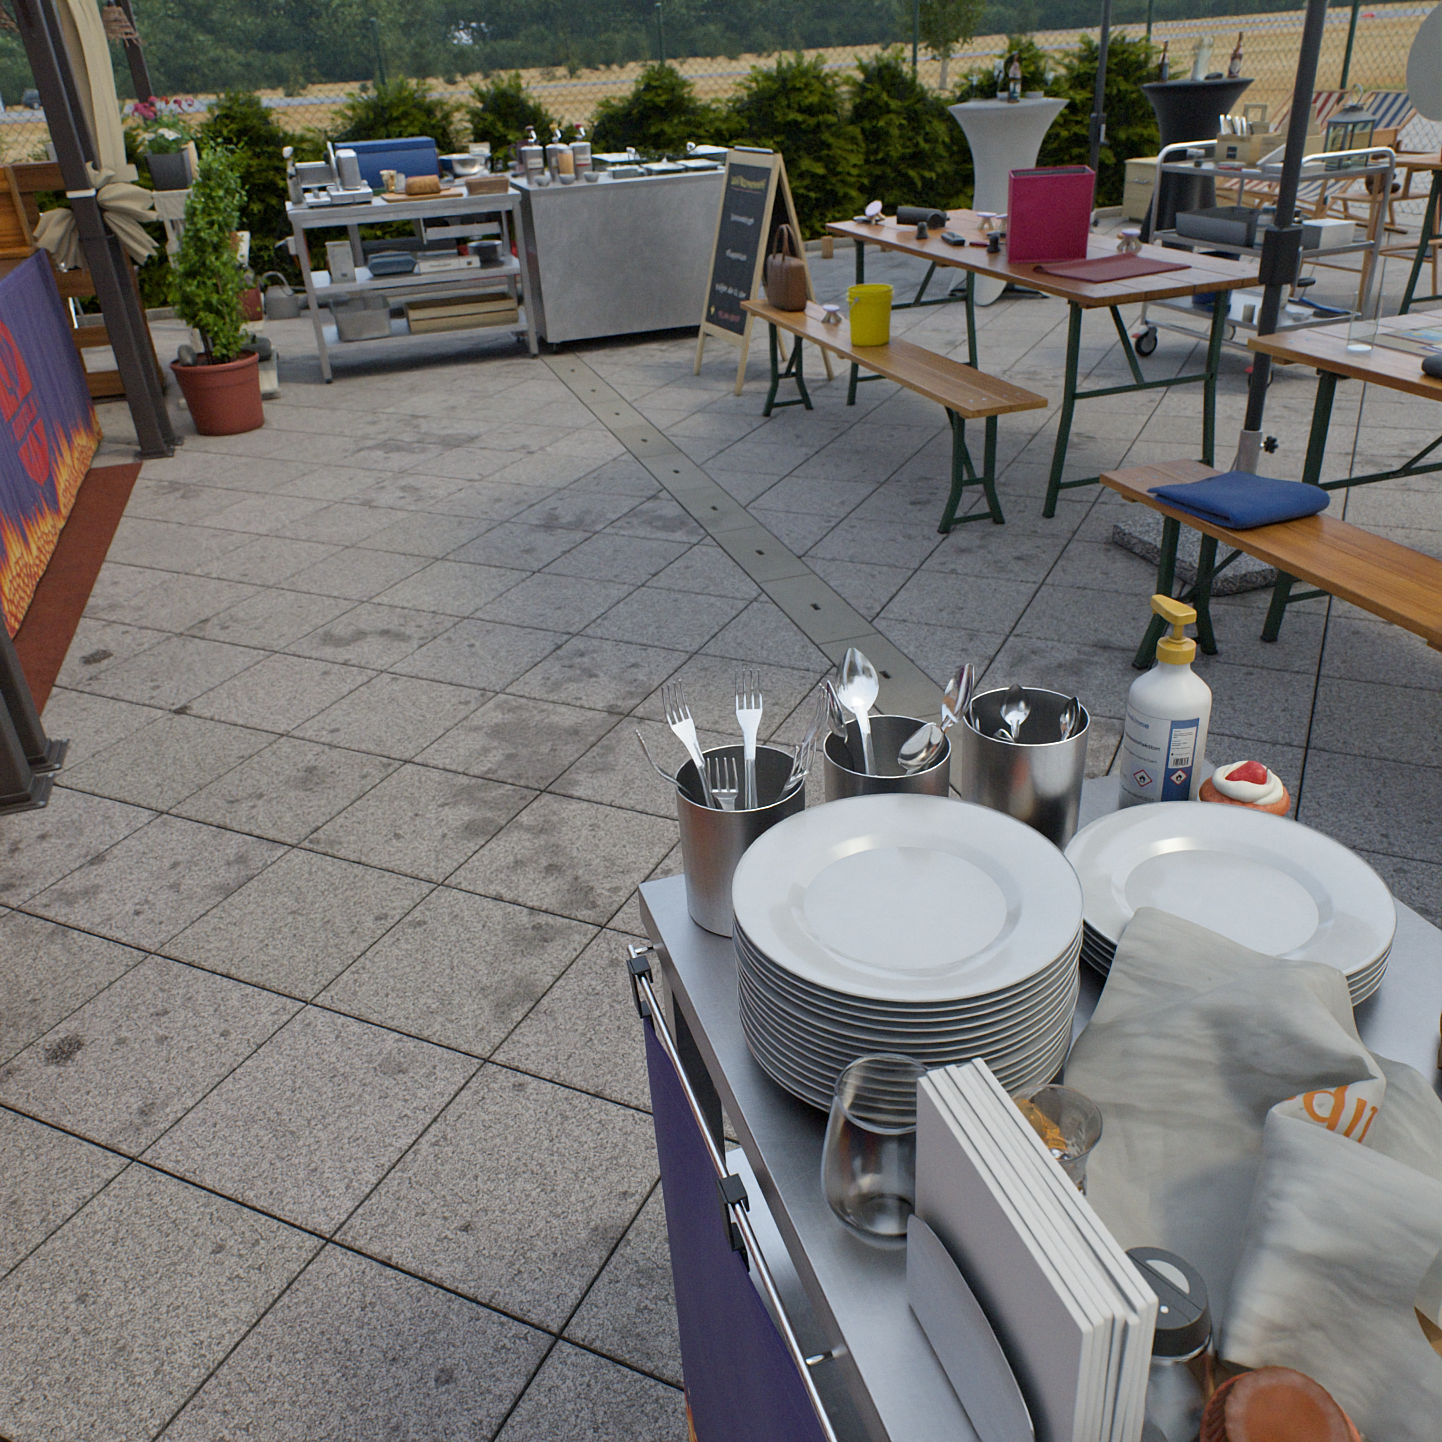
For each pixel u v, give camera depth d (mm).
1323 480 4587
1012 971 824
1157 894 1036
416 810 2927
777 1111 903
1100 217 10803
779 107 10058
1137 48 10597
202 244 5706
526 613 3924
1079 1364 566
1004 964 834
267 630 3919
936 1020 809
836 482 4901
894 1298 765
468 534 4605
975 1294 675
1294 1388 621
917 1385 716
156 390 5832
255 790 3050
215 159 5485
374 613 3994
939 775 1067
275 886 2687
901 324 7457
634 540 4454
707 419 5830
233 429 6040
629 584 4099
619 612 3889
